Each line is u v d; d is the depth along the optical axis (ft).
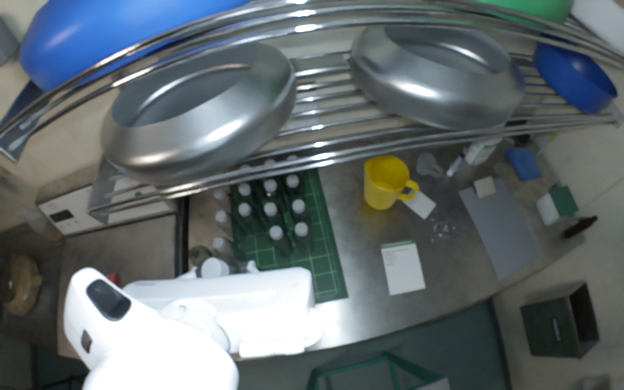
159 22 0.492
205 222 2.515
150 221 2.428
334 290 2.098
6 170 1.630
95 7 0.371
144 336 0.342
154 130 0.926
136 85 1.332
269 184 2.046
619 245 1.372
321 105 2.156
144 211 2.365
